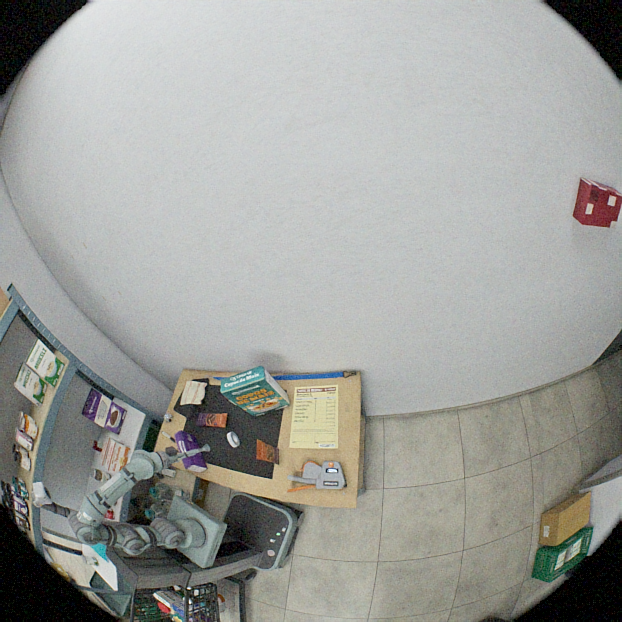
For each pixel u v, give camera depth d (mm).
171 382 1622
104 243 623
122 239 609
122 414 1018
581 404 921
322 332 857
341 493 676
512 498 783
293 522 1000
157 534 394
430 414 1509
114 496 320
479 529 733
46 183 386
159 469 516
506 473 949
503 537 581
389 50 238
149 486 1184
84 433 834
